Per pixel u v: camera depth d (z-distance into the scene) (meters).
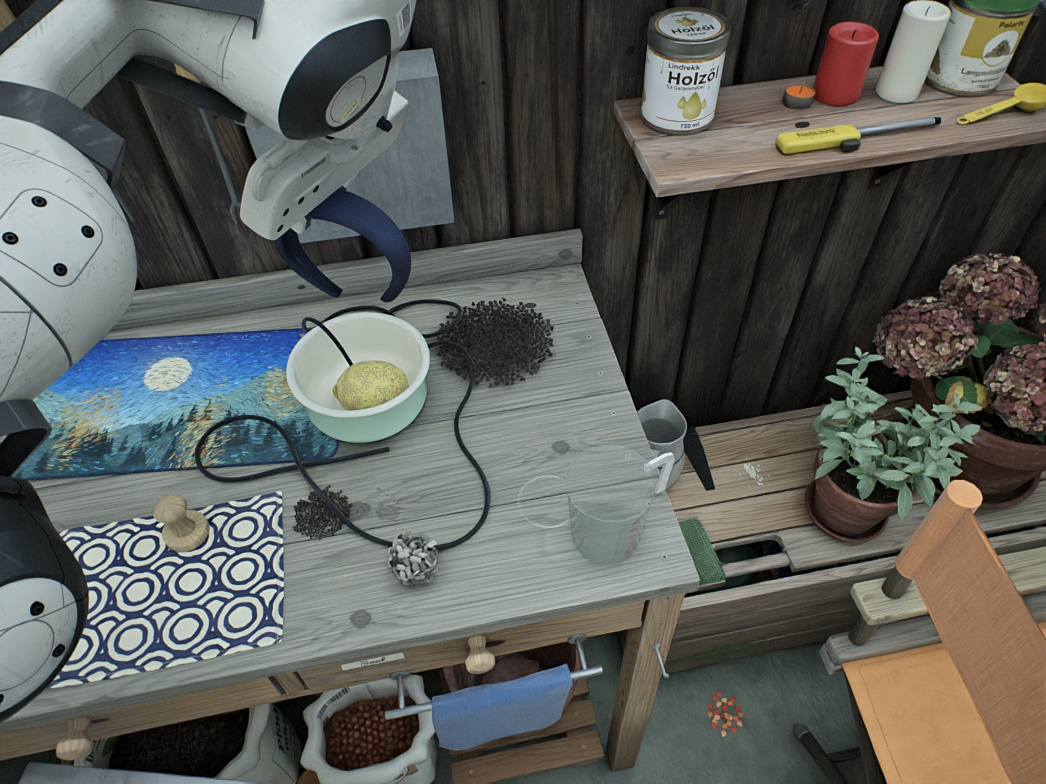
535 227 1.167
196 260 1.097
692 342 1.450
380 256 1.154
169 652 0.809
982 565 0.812
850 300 1.468
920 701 1.132
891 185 1.251
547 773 1.462
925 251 1.392
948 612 0.886
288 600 0.846
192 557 0.882
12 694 0.362
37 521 0.377
